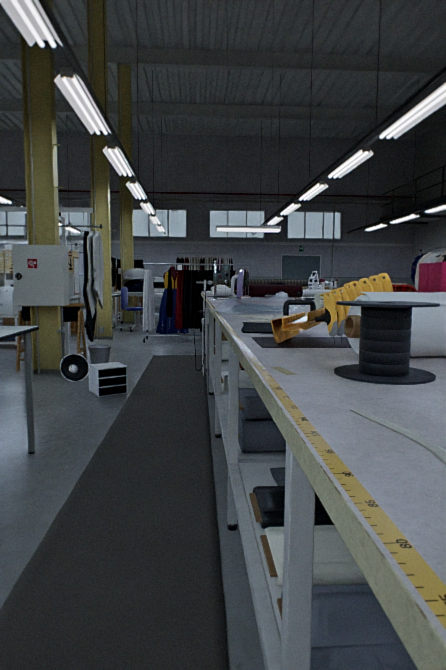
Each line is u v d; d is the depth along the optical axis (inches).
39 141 200.42
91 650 52.43
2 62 472.48
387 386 27.18
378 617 38.54
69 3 371.29
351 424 19.84
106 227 328.87
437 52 444.18
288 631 28.89
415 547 10.62
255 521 58.25
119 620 57.13
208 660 51.16
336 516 13.62
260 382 29.12
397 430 18.96
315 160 712.72
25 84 197.59
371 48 440.45
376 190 723.13
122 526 79.12
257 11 379.02
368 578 11.12
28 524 79.97
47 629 55.55
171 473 101.17
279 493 61.03
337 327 43.27
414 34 412.31
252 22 395.57
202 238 715.53
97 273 234.38
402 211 648.63
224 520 81.78
